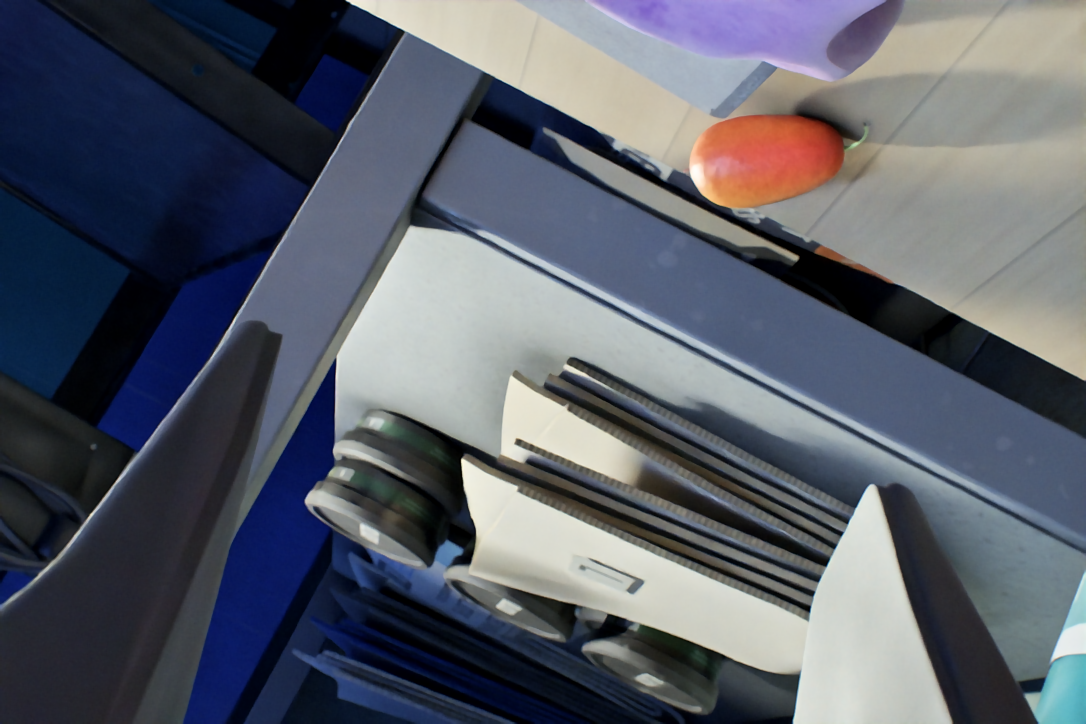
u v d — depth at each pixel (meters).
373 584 1.530
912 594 0.098
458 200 0.588
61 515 1.188
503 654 1.415
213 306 2.467
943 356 1.383
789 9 0.246
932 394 0.589
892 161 0.402
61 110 1.485
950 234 0.421
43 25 1.300
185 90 1.272
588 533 0.667
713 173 0.398
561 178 0.595
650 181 1.254
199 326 2.456
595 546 0.696
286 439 0.577
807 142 0.391
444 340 0.731
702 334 0.585
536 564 0.791
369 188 0.581
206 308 2.465
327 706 2.833
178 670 0.089
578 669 1.425
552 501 0.650
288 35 2.021
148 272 1.901
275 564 2.369
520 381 0.677
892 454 0.591
